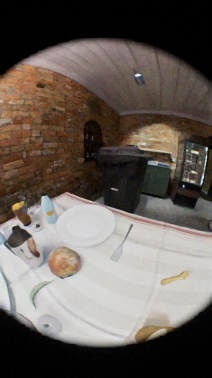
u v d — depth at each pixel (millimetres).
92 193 1993
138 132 2244
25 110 456
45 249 235
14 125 442
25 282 101
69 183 1375
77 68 426
